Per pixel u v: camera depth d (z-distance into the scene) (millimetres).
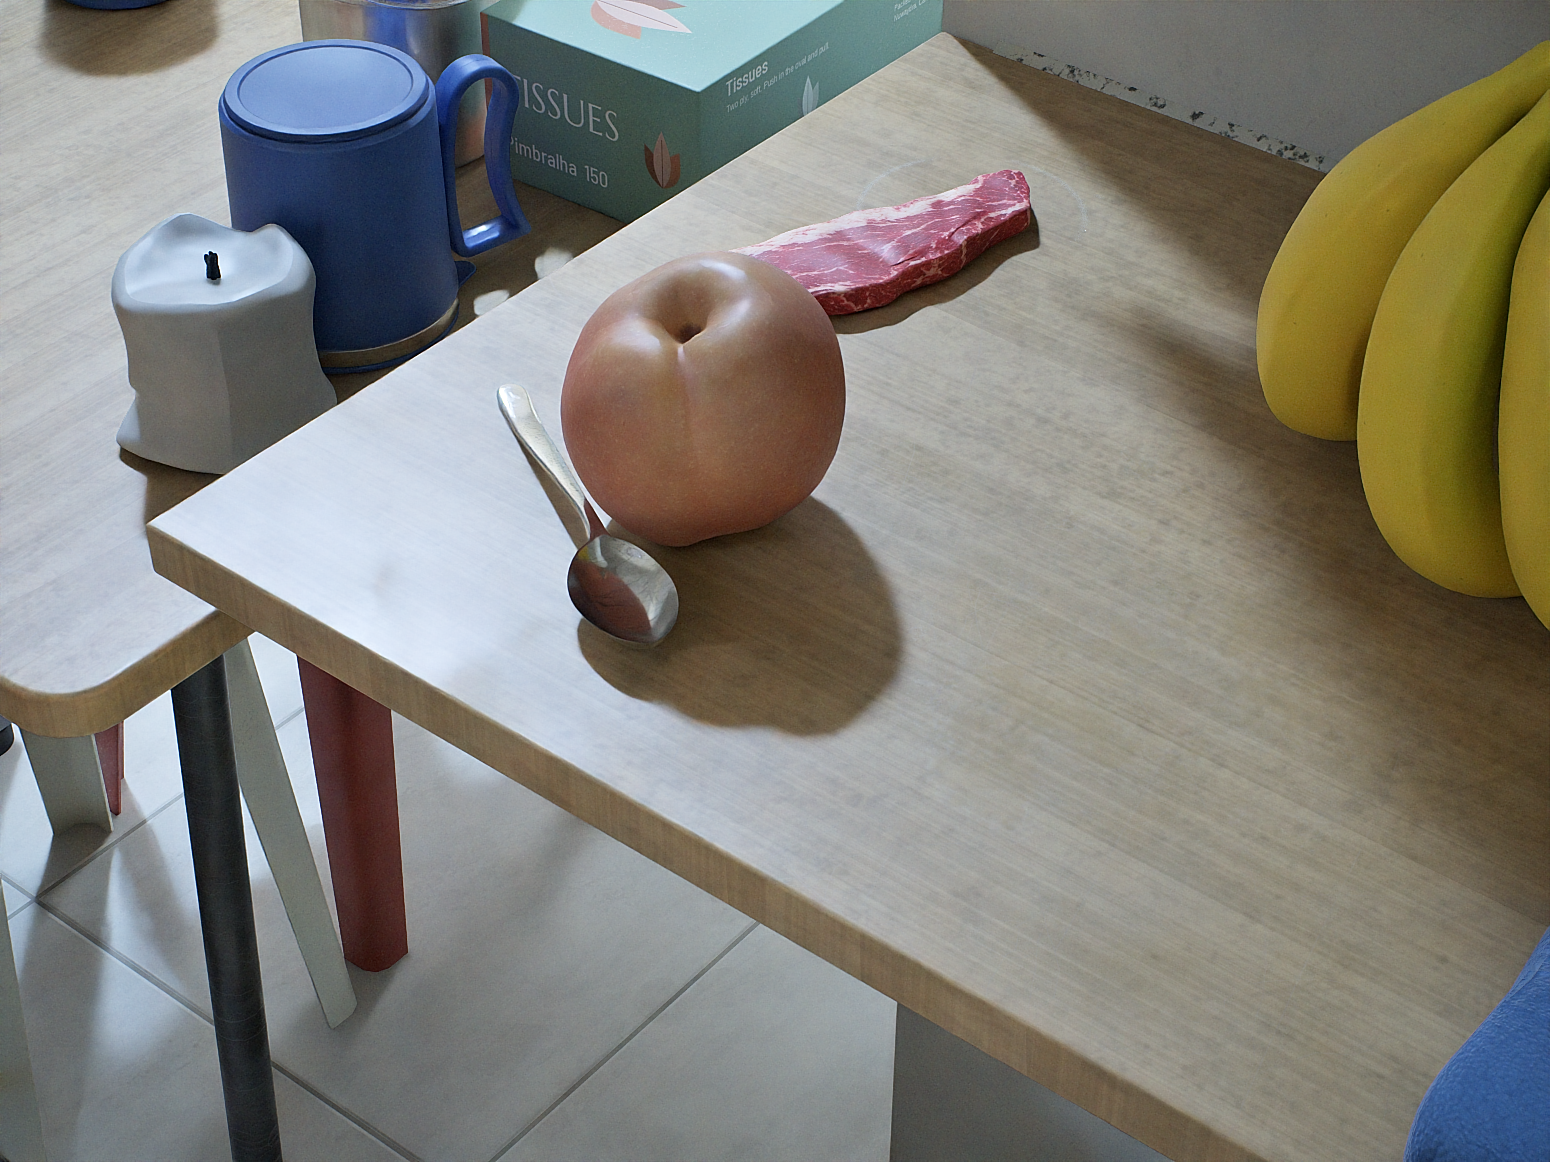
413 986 1790
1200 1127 601
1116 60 966
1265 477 789
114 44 1253
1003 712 707
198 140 1182
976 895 655
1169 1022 623
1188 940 644
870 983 654
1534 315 654
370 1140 1688
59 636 916
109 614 926
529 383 825
